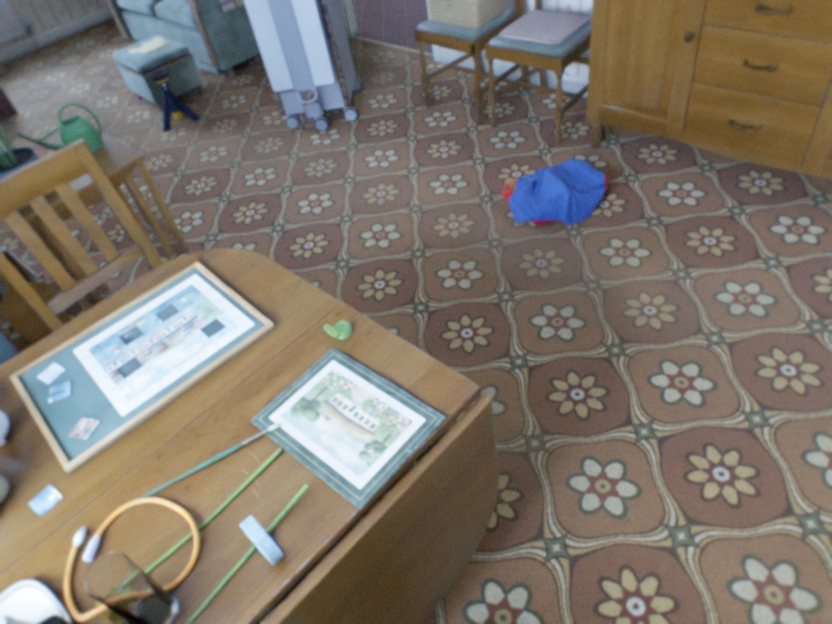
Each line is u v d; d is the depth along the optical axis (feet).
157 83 12.476
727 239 7.681
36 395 4.058
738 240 7.638
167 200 10.385
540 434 6.101
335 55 10.542
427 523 3.667
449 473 3.598
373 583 3.464
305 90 10.599
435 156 10.106
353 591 3.321
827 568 4.855
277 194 10.001
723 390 6.146
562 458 5.878
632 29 7.921
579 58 10.066
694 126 8.128
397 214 9.109
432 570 4.048
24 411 4.004
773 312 6.752
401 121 11.133
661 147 9.322
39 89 15.052
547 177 8.380
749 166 8.666
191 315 4.386
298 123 11.483
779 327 6.596
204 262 4.870
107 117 13.229
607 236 8.058
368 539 3.195
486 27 9.808
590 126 10.050
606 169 9.129
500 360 6.846
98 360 4.197
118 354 4.210
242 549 3.092
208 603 2.923
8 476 3.643
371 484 3.224
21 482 3.597
